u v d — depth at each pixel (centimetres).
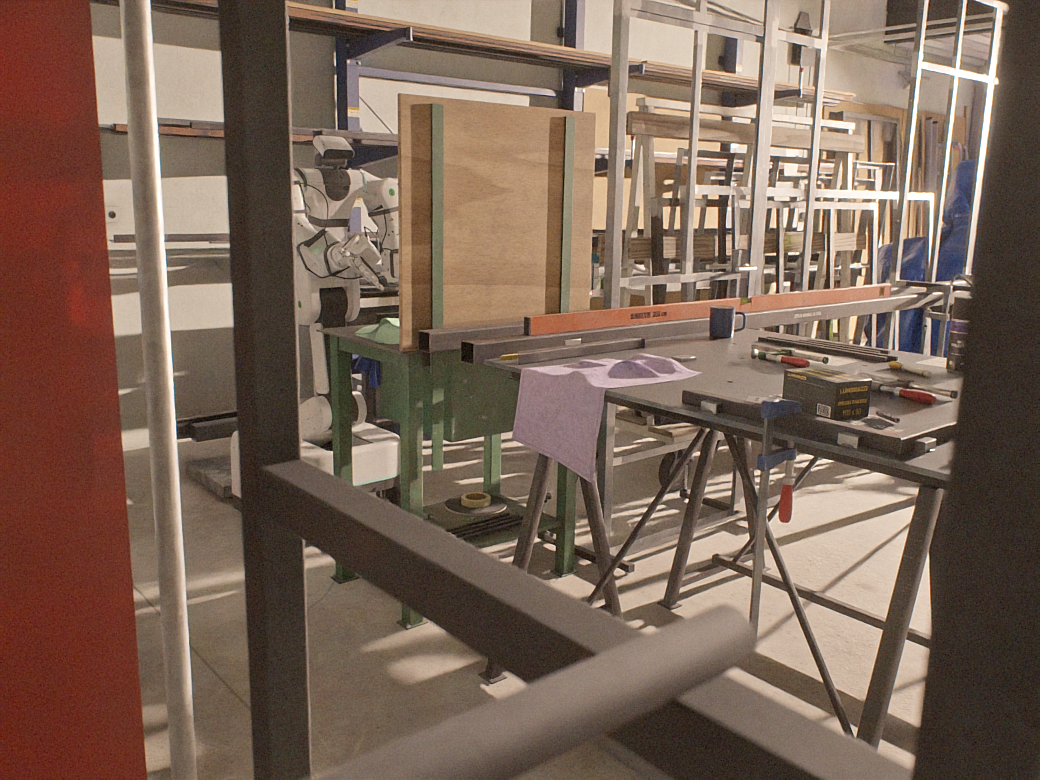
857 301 362.6
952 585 25.9
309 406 347.3
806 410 189.7
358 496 57.8
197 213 471.1
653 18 305.6
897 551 353.8
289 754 69.4
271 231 61.4
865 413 187.3
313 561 332.6
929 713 27.0
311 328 347.0
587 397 213.6
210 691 245.2
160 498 93.9
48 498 87.7
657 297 410.3
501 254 280.1
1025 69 22.9
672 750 35.4
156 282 89.6
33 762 91.1
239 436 65.5
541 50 514.8
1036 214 23.1
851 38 820.6
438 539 50.9
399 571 50.1
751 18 727.1
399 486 366.7
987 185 24.0
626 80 301.6
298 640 68.2
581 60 548.8
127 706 96.3
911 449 162.5
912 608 174.7
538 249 289.4
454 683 251.7
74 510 89.4
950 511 25.7
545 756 29.0
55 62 81.8
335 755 218.5
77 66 83.0
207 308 483.1
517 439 235.1
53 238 84.1
